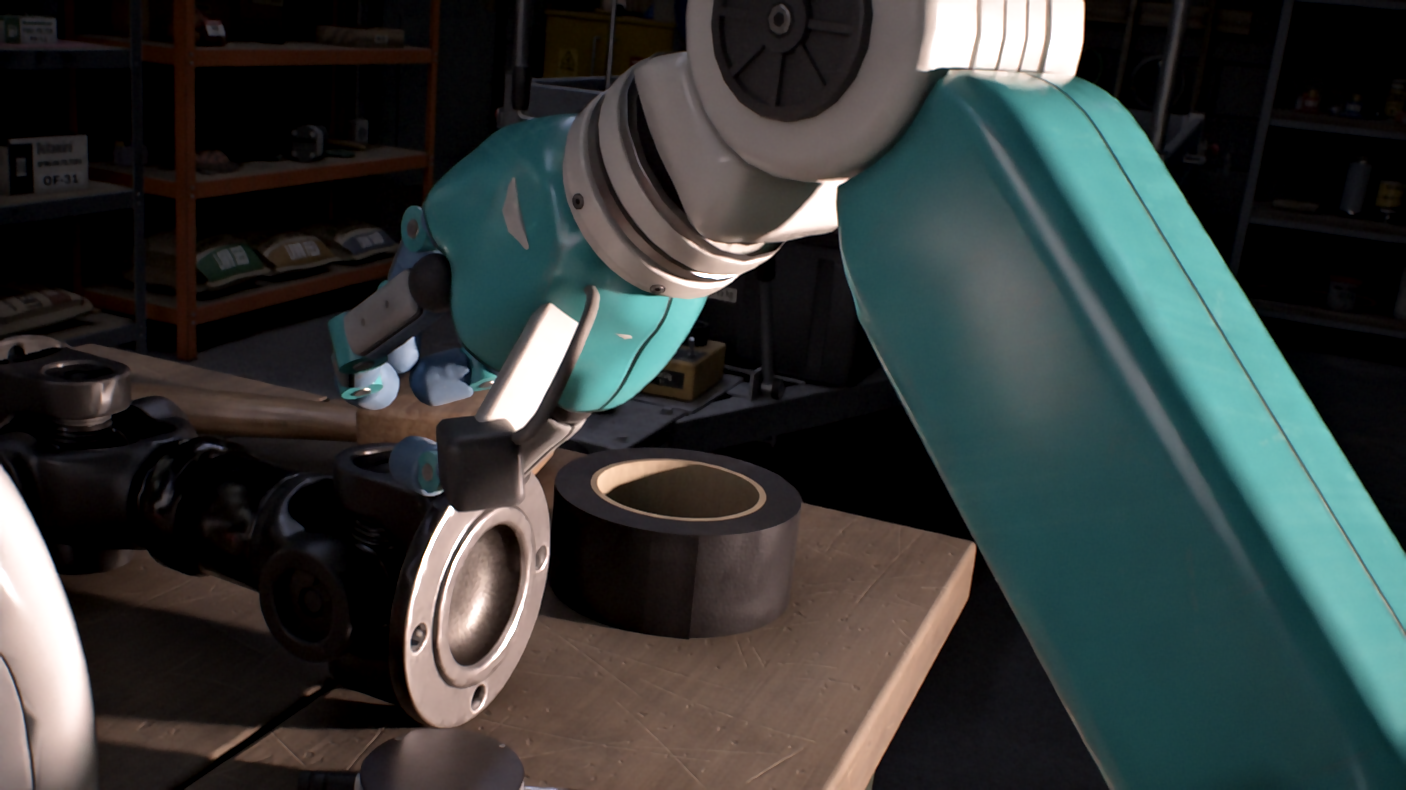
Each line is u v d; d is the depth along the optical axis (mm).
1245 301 286
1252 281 5556
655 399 2089
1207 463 248
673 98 320
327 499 542
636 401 2070
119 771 467
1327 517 259
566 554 620
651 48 5794
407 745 456
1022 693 2327
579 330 336
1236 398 260
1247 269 5552
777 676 576
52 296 3356
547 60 5988
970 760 2100
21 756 212
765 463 3364
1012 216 265
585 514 605
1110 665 264
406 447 452
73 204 3272
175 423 599
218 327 4111
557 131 368
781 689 566
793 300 2248
